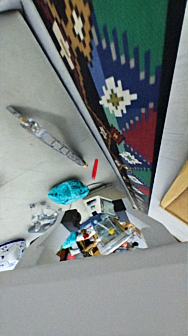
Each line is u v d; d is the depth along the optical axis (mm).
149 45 51
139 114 89
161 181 160
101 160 276
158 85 61
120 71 71
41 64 114
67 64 105
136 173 216
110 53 67
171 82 56
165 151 101
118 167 285
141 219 59
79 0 57
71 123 172
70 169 240
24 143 156
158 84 61
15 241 308
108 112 119
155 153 115
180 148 86
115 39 59
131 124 106
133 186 340
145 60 57
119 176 379
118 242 433
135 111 89
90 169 278
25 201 235
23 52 103
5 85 111
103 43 65
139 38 51
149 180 194
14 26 91
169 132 81
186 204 141
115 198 310
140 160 156
